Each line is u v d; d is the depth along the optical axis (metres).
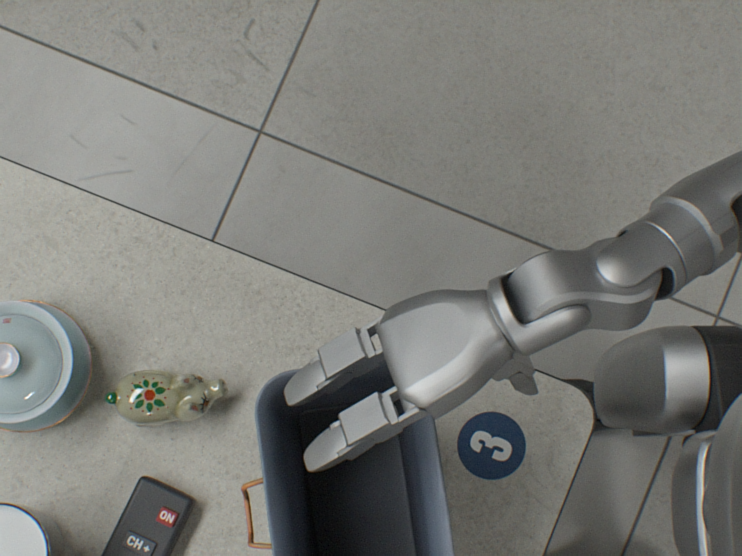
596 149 2.079
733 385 1.322
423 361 1.068
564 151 2.079
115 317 1.313
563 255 1.062
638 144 2.079
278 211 2.073
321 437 1.107
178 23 2.108
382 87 2.093
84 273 1.318
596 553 2.012
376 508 1.286
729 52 2.094
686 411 1.342
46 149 2.088
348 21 2.105
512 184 2.075
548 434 1.296
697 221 1.084
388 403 1.082
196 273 1.317
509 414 1.298
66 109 2.094
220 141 2.086
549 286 1.048
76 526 1.291
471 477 1.292
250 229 2.071
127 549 1.264
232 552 1.287
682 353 1.340
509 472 1.292
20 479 1.296
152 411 1.257
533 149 2.080
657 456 2.027
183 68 2.100
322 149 2.084
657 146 2.079
